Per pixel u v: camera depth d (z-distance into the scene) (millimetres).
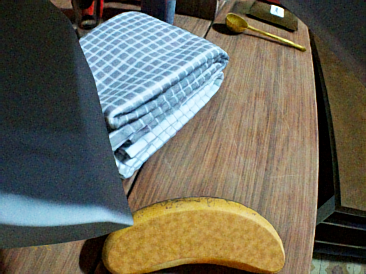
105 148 74
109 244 188
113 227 59
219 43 421
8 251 201
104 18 442
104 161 66
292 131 322
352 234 938
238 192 266
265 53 420
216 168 280
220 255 190
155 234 190
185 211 195
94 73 259
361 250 1023
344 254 1013
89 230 51
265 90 363
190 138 300
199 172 276
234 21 454
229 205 203
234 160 288
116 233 191
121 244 187
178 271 214
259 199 263
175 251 189
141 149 252
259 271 192
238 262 191
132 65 266
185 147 292
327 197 1041
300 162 295
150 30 302
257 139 309
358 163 810
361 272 983
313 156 302
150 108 235
